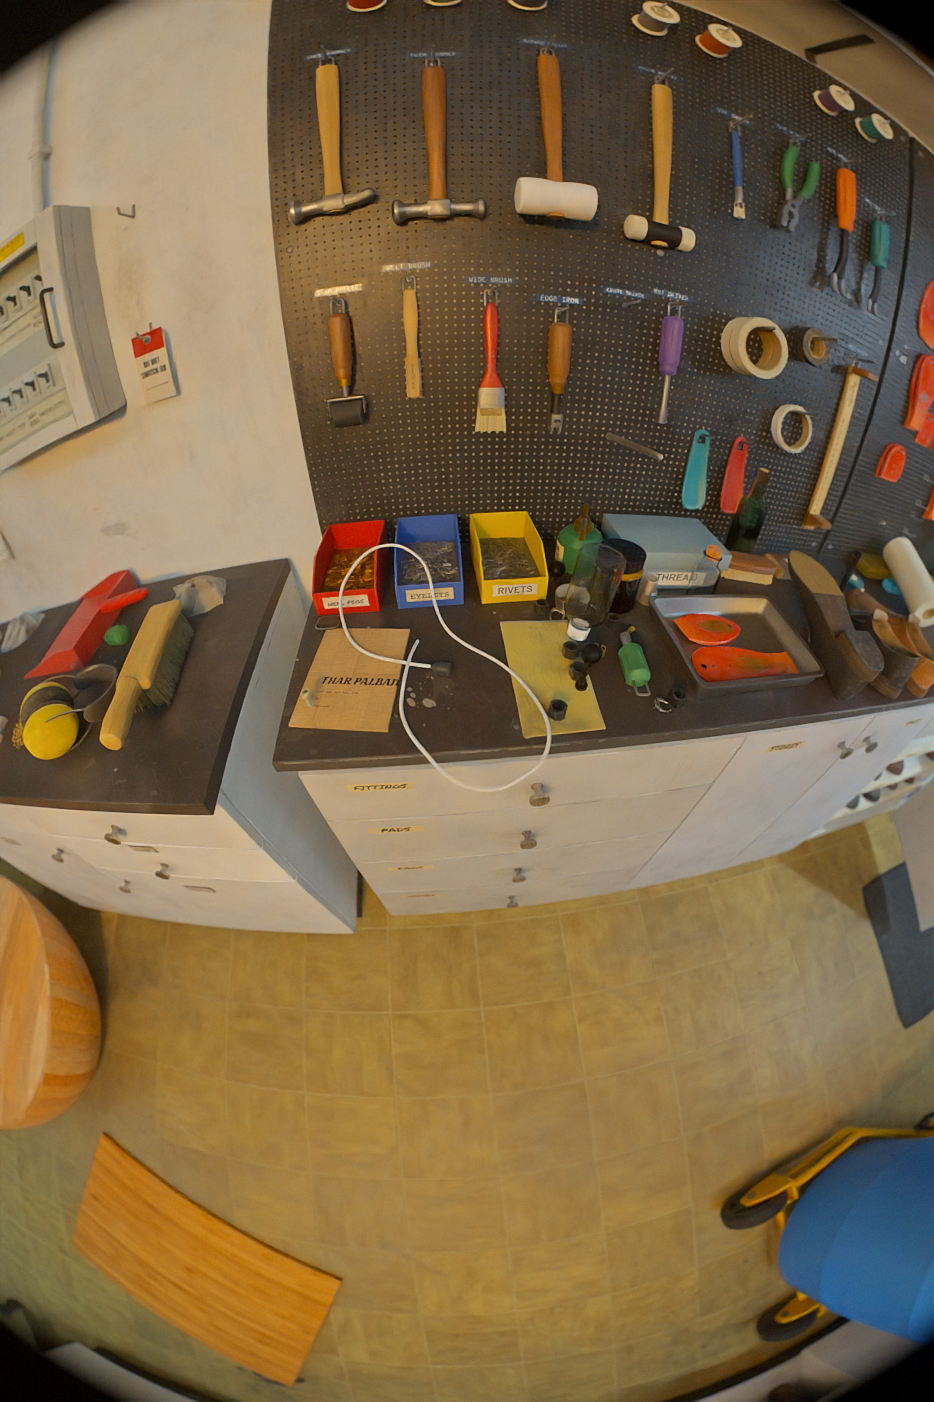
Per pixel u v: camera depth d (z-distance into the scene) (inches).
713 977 39.04
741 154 8.94
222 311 17.11
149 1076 29.14
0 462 15.97
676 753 21.92
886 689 21.02
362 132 9.43
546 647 23.84
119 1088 26.95
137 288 13.95
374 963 41.67
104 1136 21.46
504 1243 20.78
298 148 9.50
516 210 13.24
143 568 29.63
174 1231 15.54
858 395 20.82
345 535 28.50
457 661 23.26
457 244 15.76
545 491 28.47
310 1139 28.05
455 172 12.17
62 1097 18.62
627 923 44.22
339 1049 35.16
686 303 16.84
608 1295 14.58
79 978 29.17
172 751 19.35
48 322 10.56
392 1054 35.24
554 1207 23.59
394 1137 29.15
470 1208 23.84
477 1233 21.71
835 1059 29.18
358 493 27.32
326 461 25.26
